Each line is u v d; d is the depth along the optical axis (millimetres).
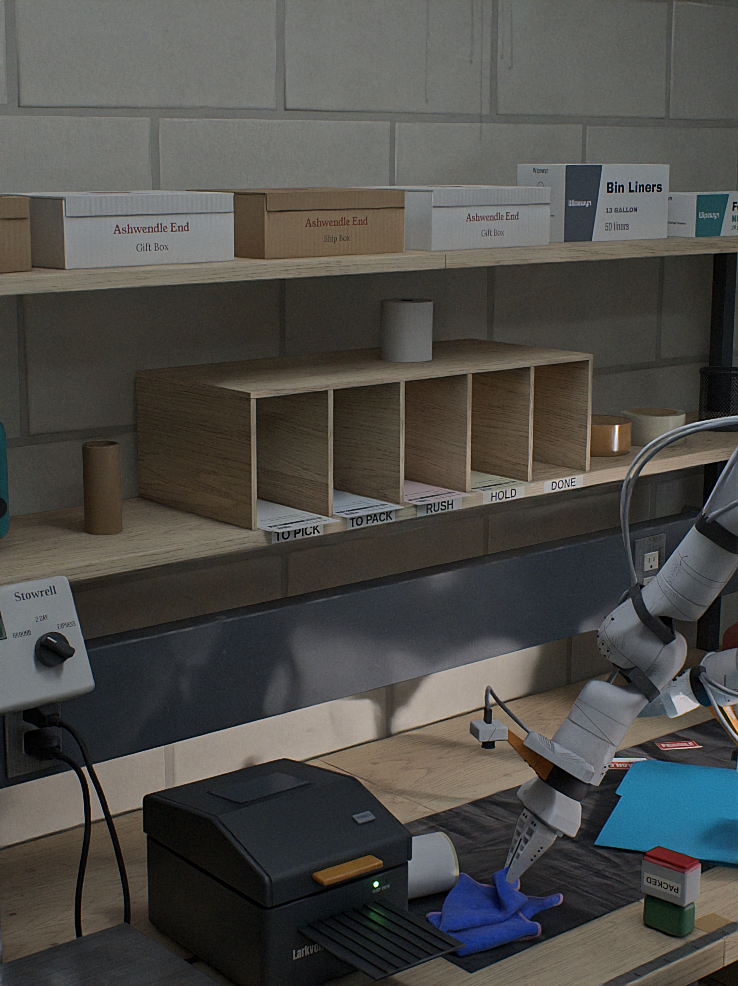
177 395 2083
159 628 1977
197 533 1982
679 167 2820
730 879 2065
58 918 1953
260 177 2260
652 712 2355
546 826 1940
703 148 2853
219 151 2210
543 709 2692
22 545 1919
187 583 2286
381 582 2191
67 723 1796
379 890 1816
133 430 2192
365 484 2195
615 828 2206
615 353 2788
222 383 2036
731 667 2289
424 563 2574
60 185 2064
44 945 1887
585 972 1830
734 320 2982
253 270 1928
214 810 1811
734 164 2915
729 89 2873
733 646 2765
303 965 1765
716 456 2550
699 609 1911
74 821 2227
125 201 1858
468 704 2689
